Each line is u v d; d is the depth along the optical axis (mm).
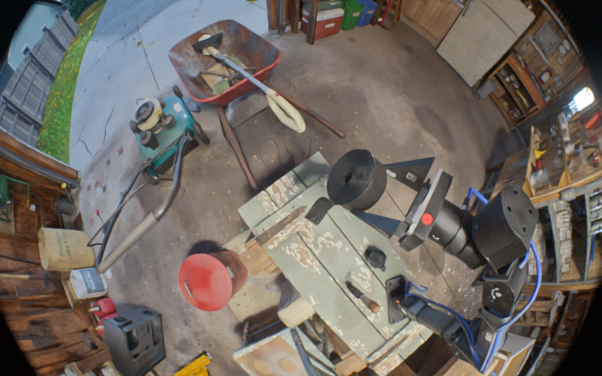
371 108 1555
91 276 961
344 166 315
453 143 1521
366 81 1632
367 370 838
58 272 740
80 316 780
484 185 1434
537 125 1230
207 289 833
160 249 1232
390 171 293
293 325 693
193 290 830
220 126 1474
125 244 349
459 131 1563
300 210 634
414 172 250
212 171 1385
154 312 1076
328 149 1448
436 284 1216
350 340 550
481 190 1390
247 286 1205
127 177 1353
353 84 1613
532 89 948
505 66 1289
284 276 1220
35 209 701
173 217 1295
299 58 1674
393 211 1352
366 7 1547
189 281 841
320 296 591
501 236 111
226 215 1315
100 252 405
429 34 1857
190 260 877
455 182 1425
